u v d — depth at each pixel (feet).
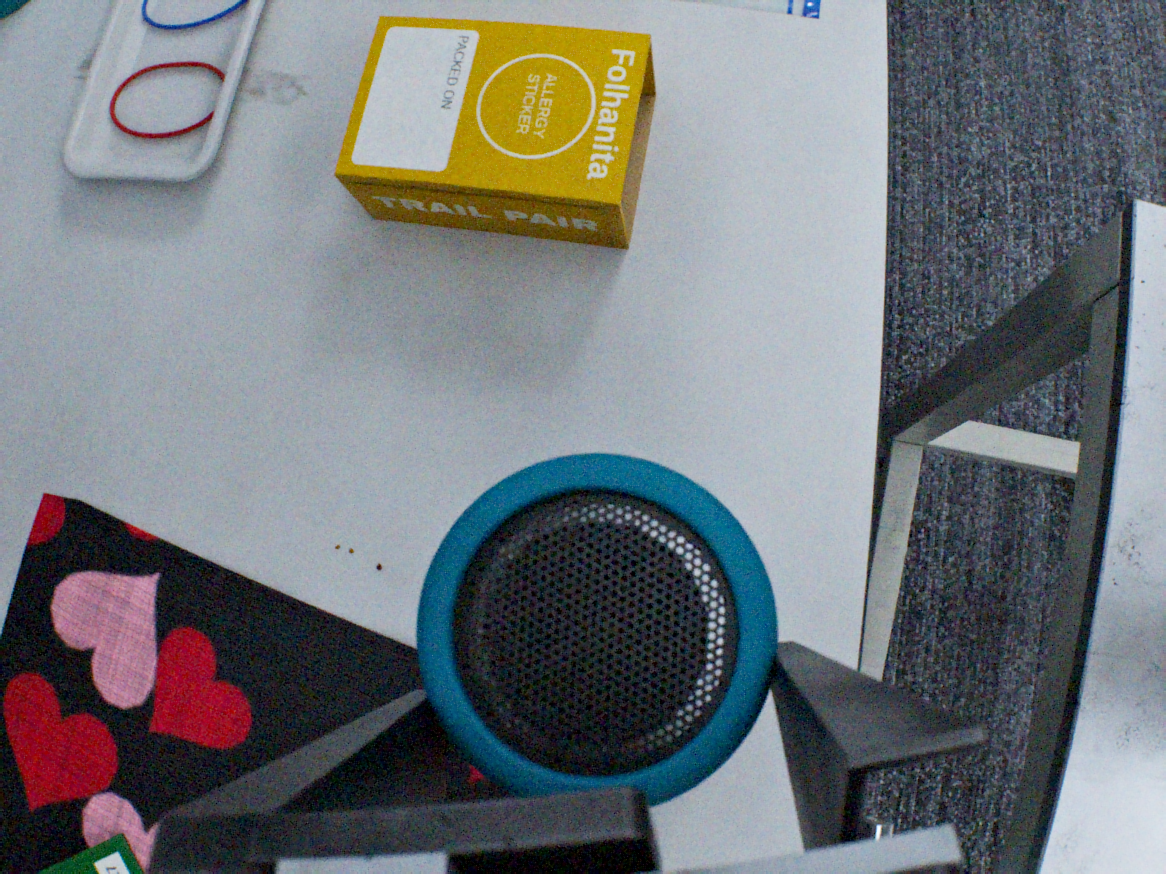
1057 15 3.921
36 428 1.096
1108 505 1.214
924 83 3.942
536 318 1.039
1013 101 3.885
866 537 0.966
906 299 3.817
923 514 3.687
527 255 1.051
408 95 0.949
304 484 1.042
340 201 1.087
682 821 0.945
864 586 0.959
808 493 0.979
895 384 3.773
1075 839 1.143
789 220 1.023
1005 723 3.526
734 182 1.036
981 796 3.493
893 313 3.815
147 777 1.009
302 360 1.064
